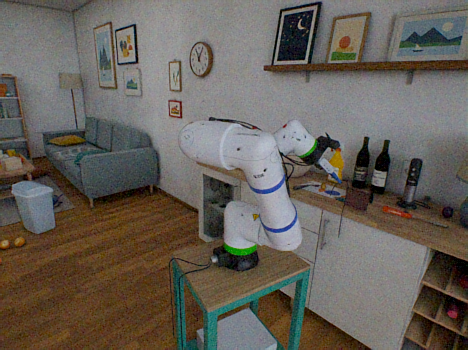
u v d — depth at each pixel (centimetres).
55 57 470.5
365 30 142.0
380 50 141.8
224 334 124.6
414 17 126.8
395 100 141.3
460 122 123.4
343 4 150.4
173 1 260.9
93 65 448.2
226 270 103.5
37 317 158.3
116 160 299.6
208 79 245.8
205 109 257.1
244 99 218.9
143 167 323.9
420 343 114.2
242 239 100.3
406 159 142.9
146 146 339.0
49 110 483.4
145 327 155.3
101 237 245.8
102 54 406.6
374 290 122.8
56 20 458.4
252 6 195.5
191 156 73.7
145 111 344.8
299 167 164.0
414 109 135.8
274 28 185.9
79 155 313.0
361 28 144.0
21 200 238.0
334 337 152.3
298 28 169.3
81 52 479.8
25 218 245.9
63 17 464.2
